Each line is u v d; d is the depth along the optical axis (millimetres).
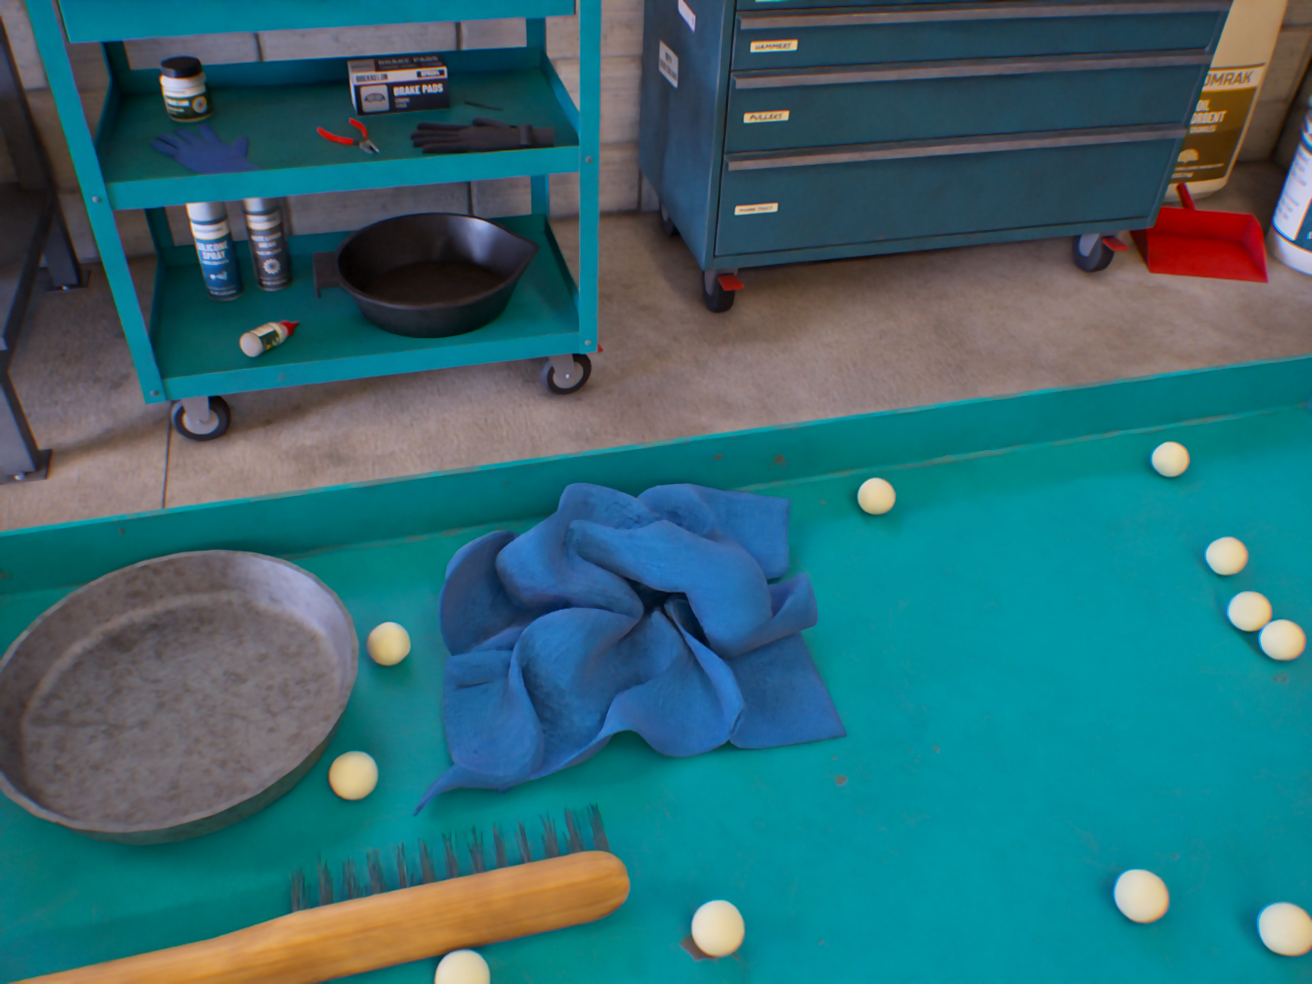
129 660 502
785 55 1966
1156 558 598
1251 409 704
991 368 2255
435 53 2042
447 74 2068
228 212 2437
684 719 498
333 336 2001
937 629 552
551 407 2089
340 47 2279
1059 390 646
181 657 505
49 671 487
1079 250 2575
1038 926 433
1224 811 477
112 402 2045
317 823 454
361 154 1788
